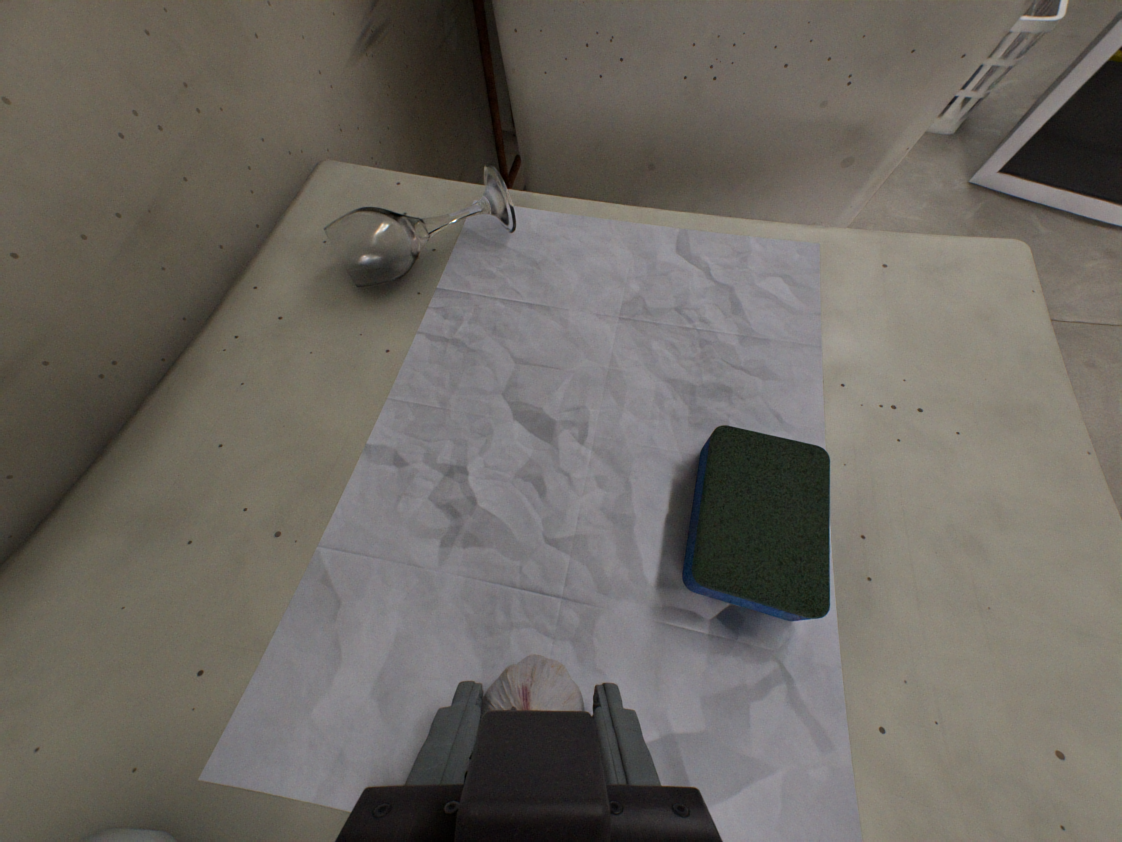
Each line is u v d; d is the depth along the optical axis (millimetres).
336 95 468
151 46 315
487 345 333
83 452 310
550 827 94
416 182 415
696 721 228
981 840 212
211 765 226
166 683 241
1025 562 262
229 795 221
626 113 543
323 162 427
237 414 310
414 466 291
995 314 337
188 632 251
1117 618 250
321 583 260
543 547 266
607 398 312
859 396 310
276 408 312
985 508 275
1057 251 1348
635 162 593
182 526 277
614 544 266
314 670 241
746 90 500
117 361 317
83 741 233
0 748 234
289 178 425
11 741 235
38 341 281
